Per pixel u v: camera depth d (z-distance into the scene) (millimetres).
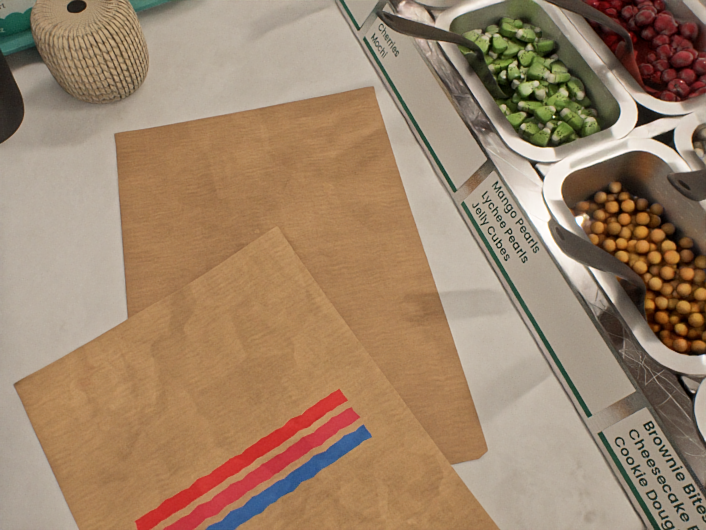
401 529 372
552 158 484
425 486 382
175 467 391
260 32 559
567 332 405
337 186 472
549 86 543
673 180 359
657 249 487
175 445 397
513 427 399
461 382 411
